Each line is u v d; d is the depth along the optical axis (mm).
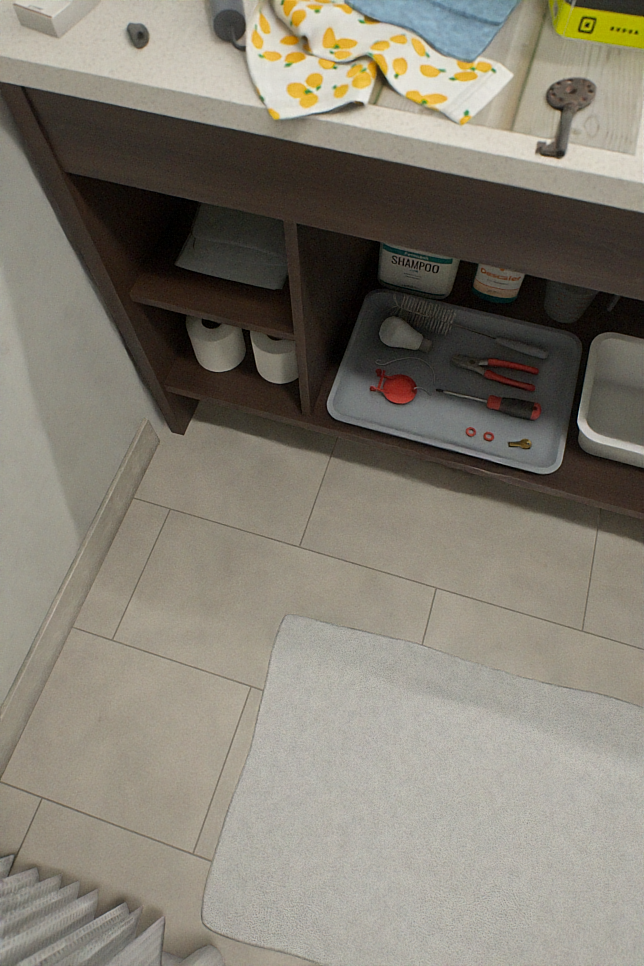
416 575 1294
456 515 1346
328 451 1413
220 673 1222
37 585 1113
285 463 1403
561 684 1203
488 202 645
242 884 1075
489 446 1182
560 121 582
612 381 1235
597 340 1160
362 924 1049
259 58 613
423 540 1325
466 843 1095
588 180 564
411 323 1280
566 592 1275
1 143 761
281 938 1043
